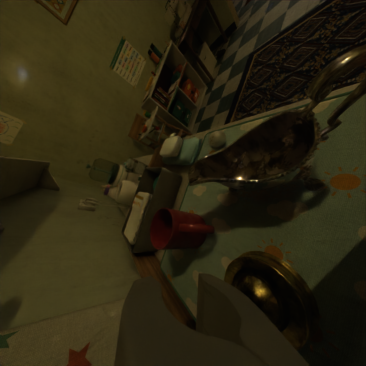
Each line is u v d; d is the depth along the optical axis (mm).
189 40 1738
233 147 194
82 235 456
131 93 1799
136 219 407
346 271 125
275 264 151
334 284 128
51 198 727
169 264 316
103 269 332
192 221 242
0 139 1184
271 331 61
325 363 119
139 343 52
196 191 326
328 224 143
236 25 2069
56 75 1337
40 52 1249
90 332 140
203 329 101
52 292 237
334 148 158
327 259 136
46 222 465
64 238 407
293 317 118
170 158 472
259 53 1516
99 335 141
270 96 1225
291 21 1316
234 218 226
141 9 1714
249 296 131
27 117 1262
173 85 1909
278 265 152
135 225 399
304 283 142
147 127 1547
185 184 422
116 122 1741
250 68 1550
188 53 2258
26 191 709
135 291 89
